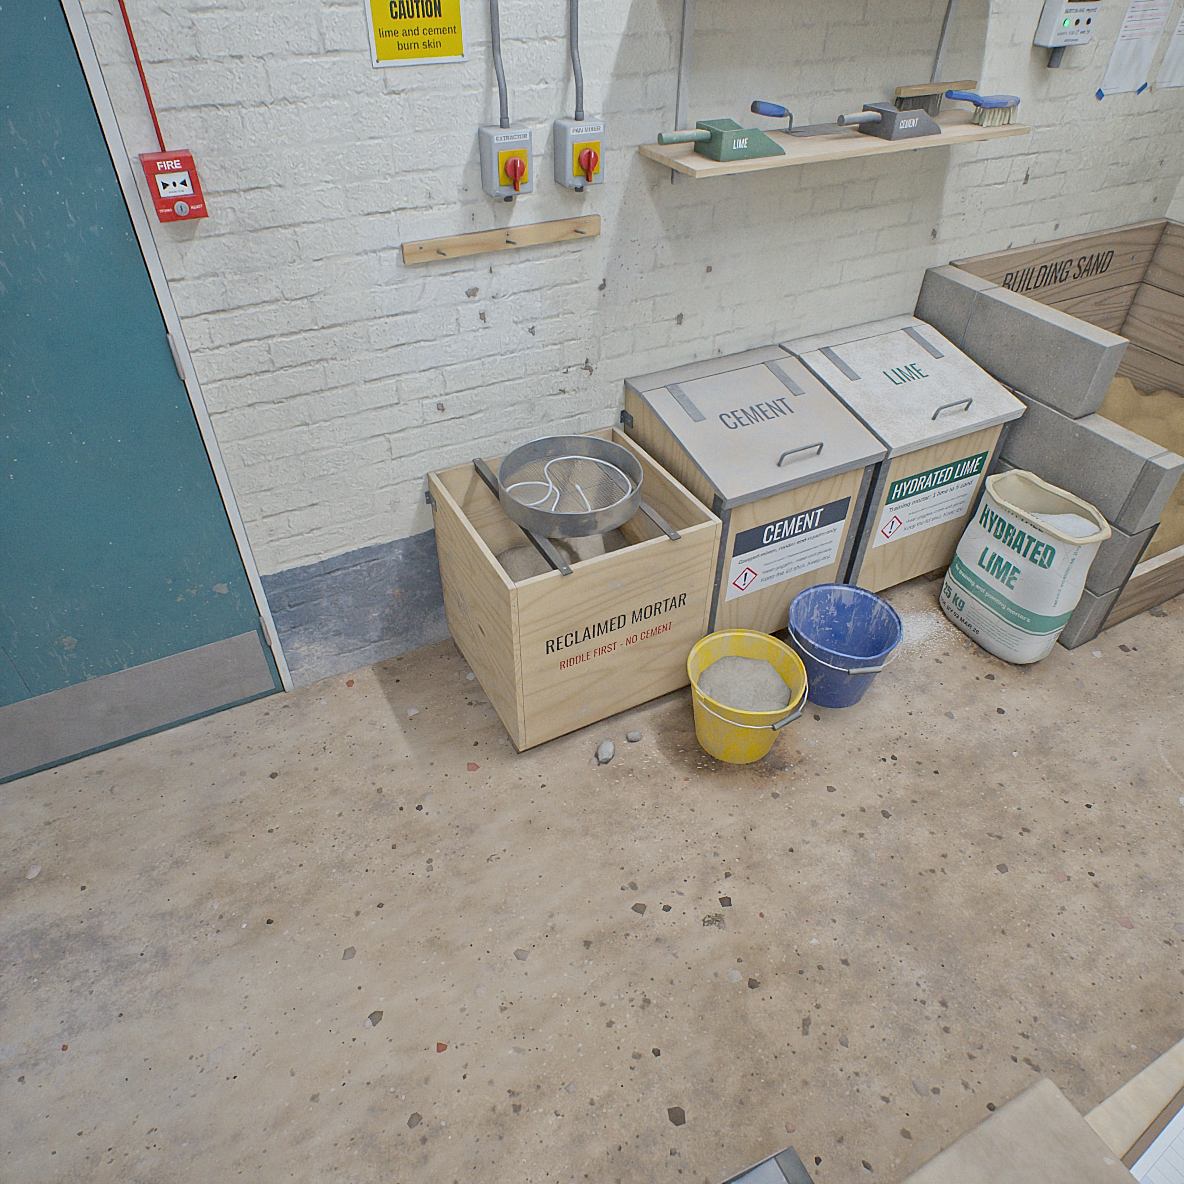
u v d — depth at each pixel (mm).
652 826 2127
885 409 2384
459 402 2168
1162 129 2839
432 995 1797
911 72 2233
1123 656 2622
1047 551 2338
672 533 2032
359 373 1994
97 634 2070
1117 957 1880
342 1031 1738
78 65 1434
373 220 1807
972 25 2237
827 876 2025
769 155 1905
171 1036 1725
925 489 2519
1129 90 2654
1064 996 1812
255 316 1807
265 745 2308
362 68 1632
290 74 1583
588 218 2018
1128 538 2349
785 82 2076
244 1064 1687
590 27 1786
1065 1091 1668
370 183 1761
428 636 2597
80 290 1629
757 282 2400
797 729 2378
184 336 1763
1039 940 1908
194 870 2015
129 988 1799
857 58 2132
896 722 2402
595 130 1848
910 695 2483
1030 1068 1700
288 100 1605
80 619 2026
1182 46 2652
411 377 2063
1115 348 2266
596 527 2012
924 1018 1773
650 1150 1581
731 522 2179
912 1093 1662
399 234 1850
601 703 2288
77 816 2126
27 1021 1744
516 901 1965
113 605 2045
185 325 1751
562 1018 1764
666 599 2156
